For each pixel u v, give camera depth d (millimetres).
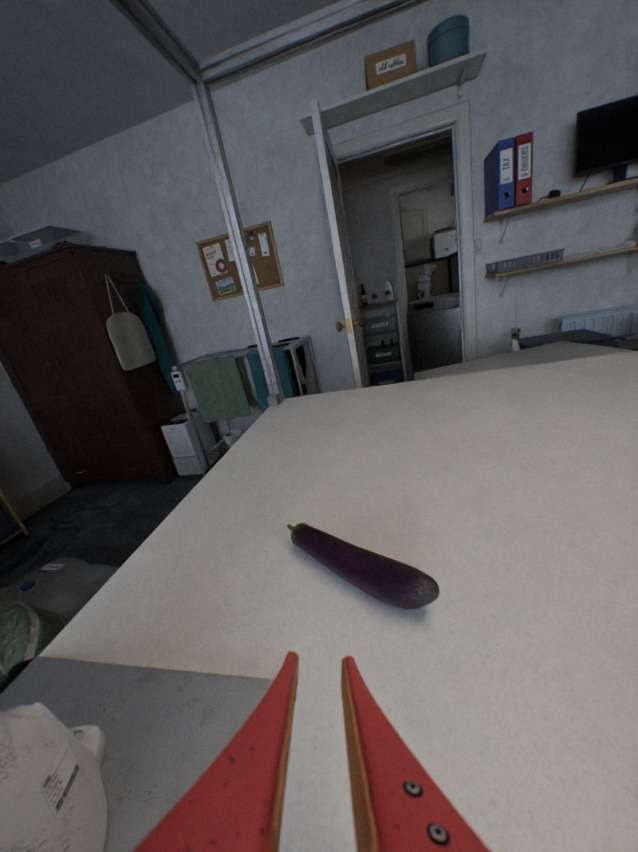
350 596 373
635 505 414
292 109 2009
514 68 1735
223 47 1733
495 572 365
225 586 423
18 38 1439
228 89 2039
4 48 1471
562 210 1919
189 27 1572
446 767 227
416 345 3192
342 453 712
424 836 55
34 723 220
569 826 193
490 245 2061
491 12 1673
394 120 1926
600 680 255
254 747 73
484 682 270
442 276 4793
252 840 53
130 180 2371
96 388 2429
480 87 1792
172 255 2517
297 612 367
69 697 315
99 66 1684
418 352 3205
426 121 1884
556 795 205
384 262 3423
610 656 269
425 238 5013
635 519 393
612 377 808
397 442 709
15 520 2268
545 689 257
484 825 200
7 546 2240
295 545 470
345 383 2614
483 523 438
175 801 230
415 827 57
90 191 2462
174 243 2478
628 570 335
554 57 1687
